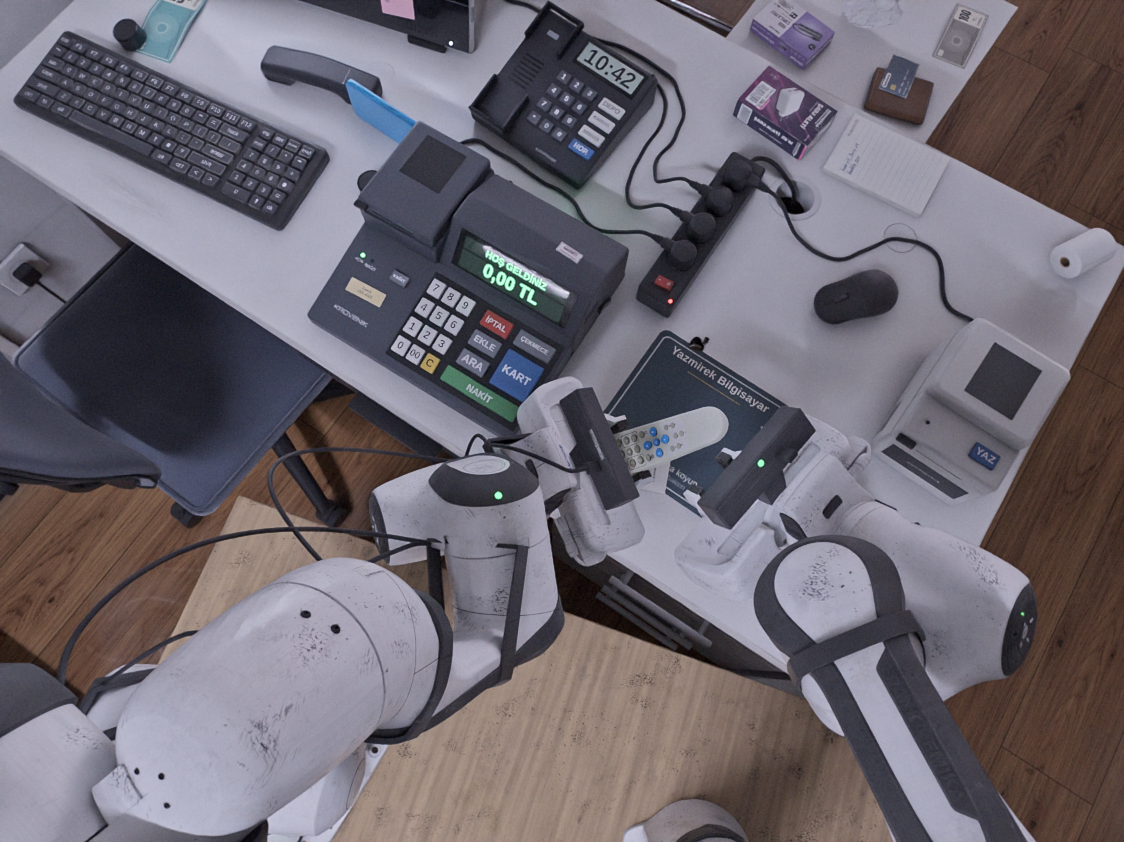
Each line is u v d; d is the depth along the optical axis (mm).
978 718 1620
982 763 1596
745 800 1010
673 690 1046
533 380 978
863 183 1112
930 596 587
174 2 1193
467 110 1150
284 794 396
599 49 1108
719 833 873
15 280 1550
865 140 1132
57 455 970
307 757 402
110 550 1698
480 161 994
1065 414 1807
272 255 1080
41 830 360
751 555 704
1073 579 1702
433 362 993
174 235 1087
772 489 707
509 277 978
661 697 1043
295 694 400
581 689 1045
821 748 1028
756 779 1017
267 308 1058
